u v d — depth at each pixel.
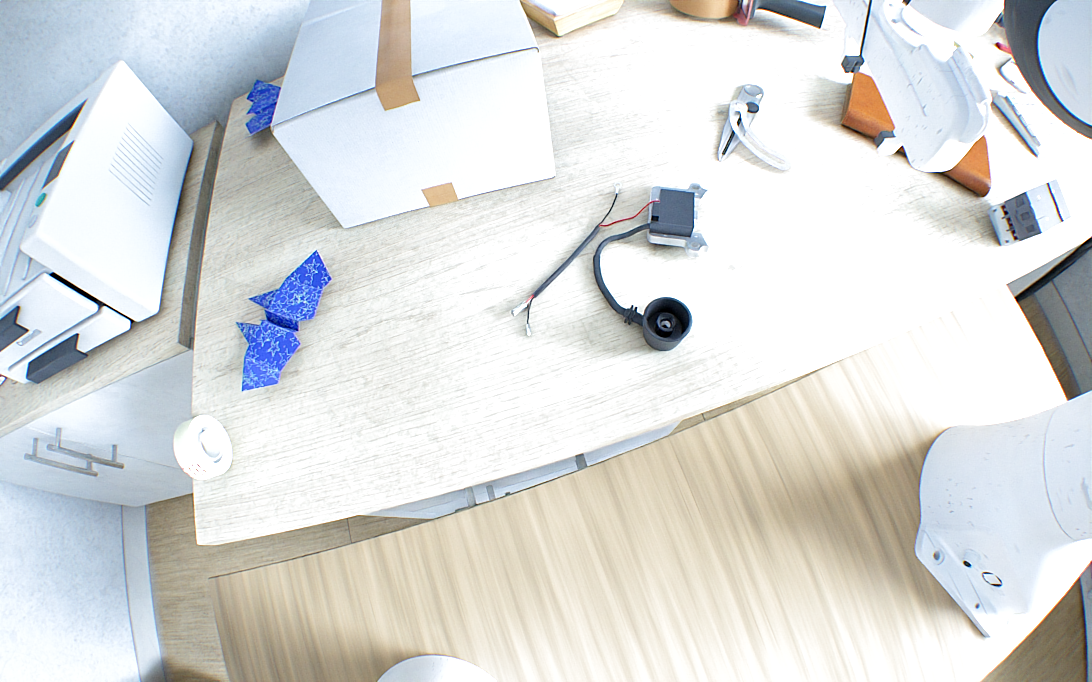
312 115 0.314
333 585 0.370
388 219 0.441
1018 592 0.220
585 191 0.421
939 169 0.253
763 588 0.323
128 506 1.053
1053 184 0.275
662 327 0.332
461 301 0.391
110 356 0.474
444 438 0.346
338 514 0.332
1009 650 0.238
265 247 0.455
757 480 0.358
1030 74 0.111
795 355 0.332
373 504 0.332
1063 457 0.177
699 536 0.348
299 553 1.021
